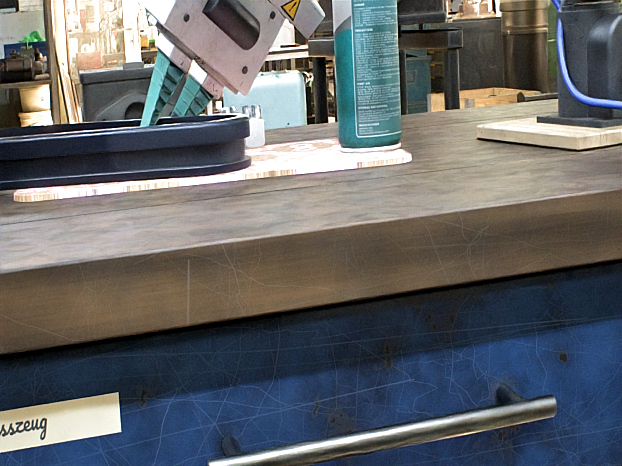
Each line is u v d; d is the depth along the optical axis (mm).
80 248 657
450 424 669
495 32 10207
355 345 693
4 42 8362
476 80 10202
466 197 726
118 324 633
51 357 640
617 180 745
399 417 707
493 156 920
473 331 715
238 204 775
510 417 680
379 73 955
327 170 906
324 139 1167
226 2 945
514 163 868
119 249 644
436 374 711
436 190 765
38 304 619
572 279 732
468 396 719
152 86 965
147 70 1507
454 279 691
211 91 996
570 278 732
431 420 669
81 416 648
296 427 688
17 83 6416
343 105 970
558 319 733
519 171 823
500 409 680
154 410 661
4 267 618
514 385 728
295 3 935
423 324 705
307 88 11513
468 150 974
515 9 8992
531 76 9046
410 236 679
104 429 653
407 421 709
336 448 650
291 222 686
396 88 970
